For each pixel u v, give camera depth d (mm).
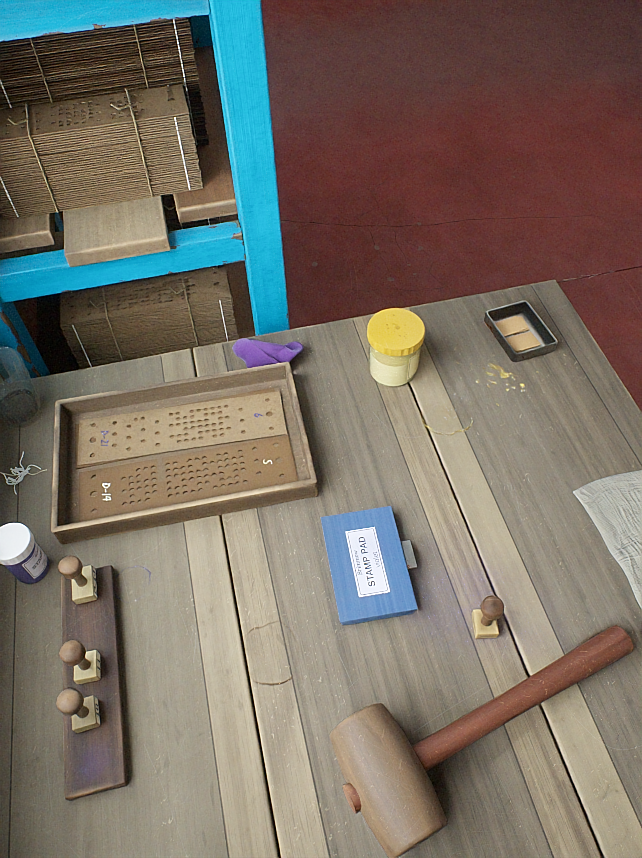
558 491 729
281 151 2506
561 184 2355
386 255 2158
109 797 567
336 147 2514
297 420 755
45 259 784
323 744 587
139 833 551
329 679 619
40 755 587
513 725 593
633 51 2886
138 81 798
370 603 645
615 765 573
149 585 676
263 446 762
